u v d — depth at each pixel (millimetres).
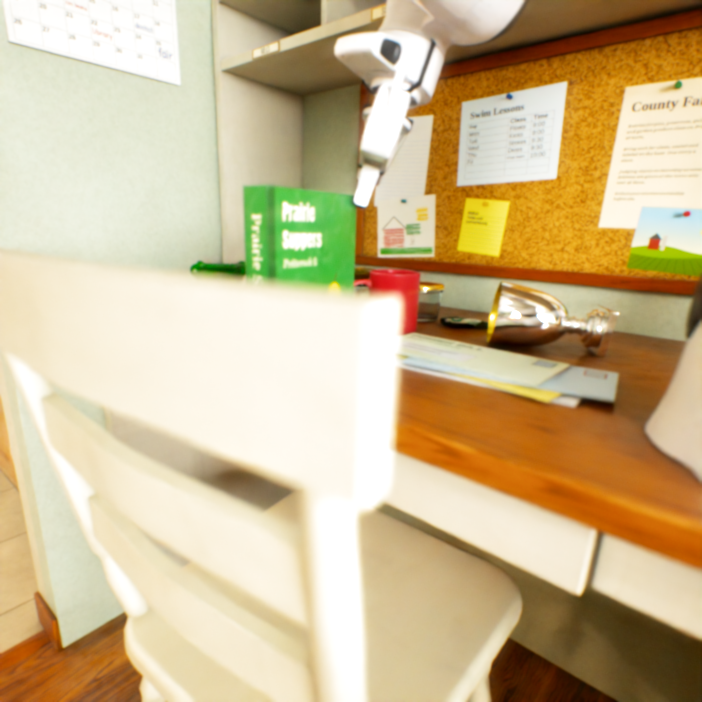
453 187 941
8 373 864
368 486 179
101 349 256
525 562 390
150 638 538
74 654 1012
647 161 725
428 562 671
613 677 937
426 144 961
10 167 781
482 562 674
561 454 357
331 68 950
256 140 1083
